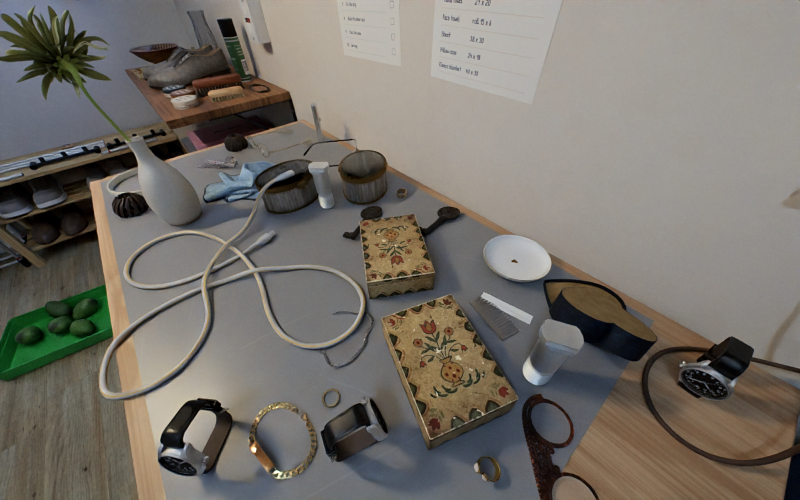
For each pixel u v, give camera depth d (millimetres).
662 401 327
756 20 256
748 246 328
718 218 336
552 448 296
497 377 312
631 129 358
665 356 364
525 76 421
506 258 486
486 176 559
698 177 332
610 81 352
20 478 905
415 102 609
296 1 760
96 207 651
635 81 335
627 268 440
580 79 374
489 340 387
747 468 282
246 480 288
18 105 1480
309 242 540
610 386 340
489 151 528
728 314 372
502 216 576
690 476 279
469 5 434
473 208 626
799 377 348
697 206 345
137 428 326
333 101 853
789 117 267
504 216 572
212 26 1348
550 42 379
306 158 788
